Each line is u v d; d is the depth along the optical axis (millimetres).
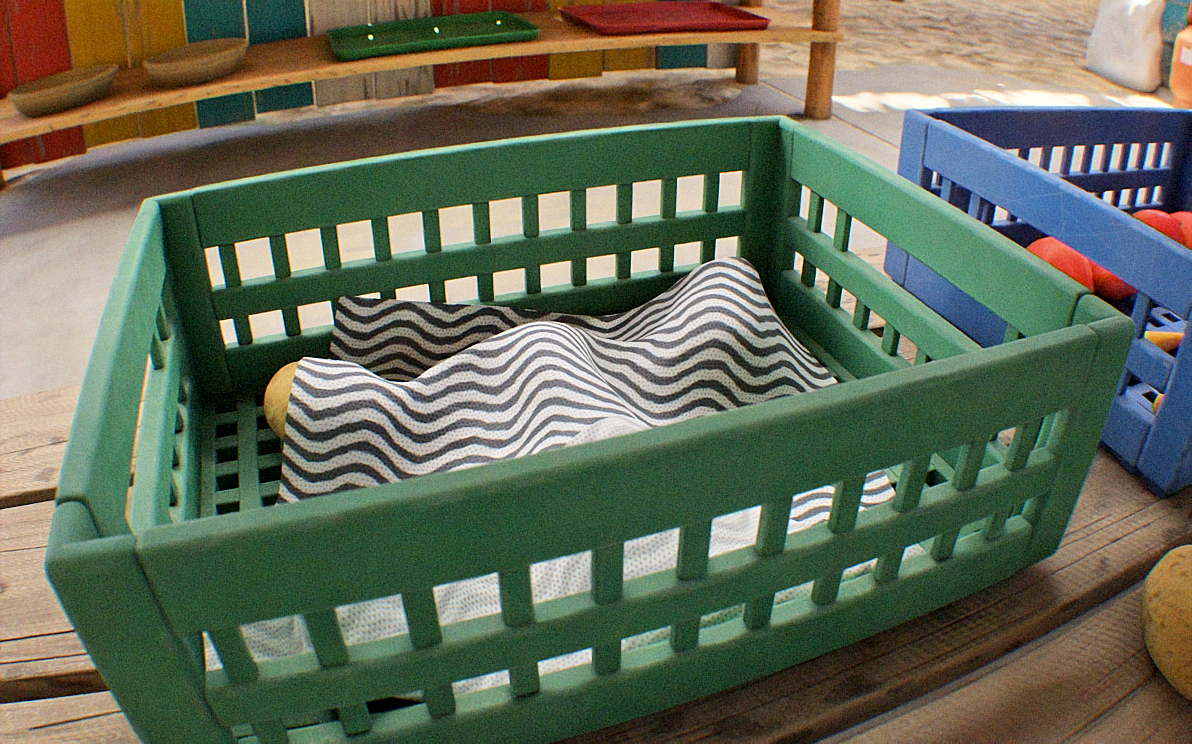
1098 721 302
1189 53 2410
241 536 212
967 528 396
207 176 1707
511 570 253
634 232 545
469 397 451
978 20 3922
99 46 1728
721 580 286
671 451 248
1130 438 434
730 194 1564
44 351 1085
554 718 294
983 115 598
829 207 1519
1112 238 426
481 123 1963
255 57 1730
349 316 503
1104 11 2780
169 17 1766
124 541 205
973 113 594
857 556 309
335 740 265
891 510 311
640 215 1471
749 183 558
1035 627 360
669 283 573
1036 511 352
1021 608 363
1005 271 375
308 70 1567
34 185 1749
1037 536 360
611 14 2028
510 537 243
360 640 283
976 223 395
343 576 229
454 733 280
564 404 411
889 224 454
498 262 522
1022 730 304
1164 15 2784
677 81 2314
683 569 281
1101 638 341
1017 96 2419
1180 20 2714
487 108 2075
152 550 204
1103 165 680
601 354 485
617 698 300
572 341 456
